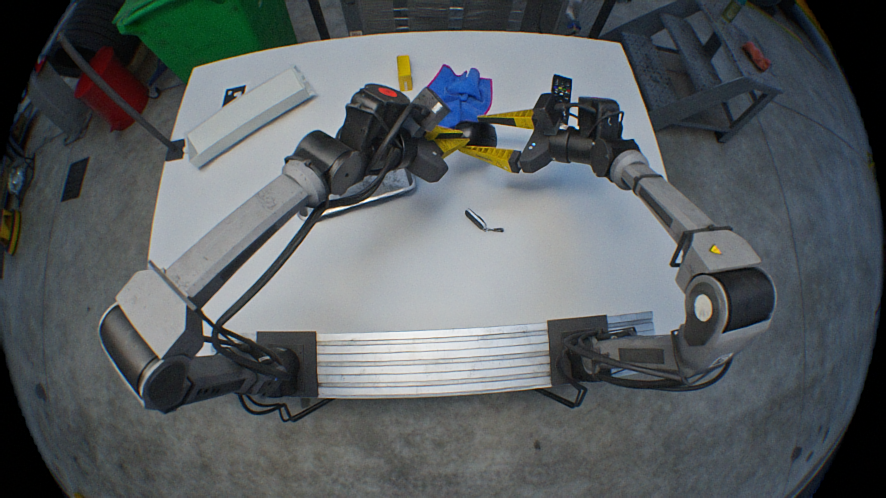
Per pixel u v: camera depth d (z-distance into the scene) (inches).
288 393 22.75
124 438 48.21
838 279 57.38
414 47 34.02
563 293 28.28
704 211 60.47
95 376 50.79
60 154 63.75
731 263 10.16
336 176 14.11
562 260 28.91
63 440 45.18
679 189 61.41
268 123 31.79
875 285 56.73
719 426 50.59
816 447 46.01
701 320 10.45
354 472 49.56
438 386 25.02
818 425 47.88
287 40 57.48
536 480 49.45
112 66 49.99
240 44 43.50
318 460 49.84
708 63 51.01
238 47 44.01
